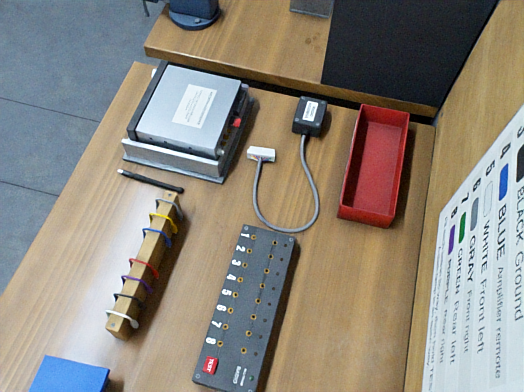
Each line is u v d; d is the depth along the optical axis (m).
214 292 0.834
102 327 0.804
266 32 1.145
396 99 1.049
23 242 1.857
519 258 0.423
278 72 1.084
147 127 0.906
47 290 0.834
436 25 0.868
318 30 1.149
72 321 0.808
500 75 0.623
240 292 0.803
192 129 0.905
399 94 1.032
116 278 0.845
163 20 1.161
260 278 0.815
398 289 0.839
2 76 2.261
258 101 1.043
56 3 2.504
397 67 0.971
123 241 0.879
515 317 0.404
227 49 1.118
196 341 0.793
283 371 0.771
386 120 0.998
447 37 0.883
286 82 1.093
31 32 2.401
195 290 0.835
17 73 2.272
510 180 0.487
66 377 0.723
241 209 0.913
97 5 2.503
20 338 0.795
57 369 0.728
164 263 0.859
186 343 0.791
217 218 0.904
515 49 0.594
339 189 0.937
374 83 1.024
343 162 0.967
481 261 0.509
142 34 2.408
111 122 1.012
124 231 0.889
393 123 1.001
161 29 1.147
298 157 0.973
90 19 2.453
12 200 1.946
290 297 0.830
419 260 0.796
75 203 0.917
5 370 0.772
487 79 0.676
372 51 0.953
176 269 0.854
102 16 2.465
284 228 0.894
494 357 0.425
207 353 0.755
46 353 0.784
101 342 0.792
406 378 0.703
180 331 0.801
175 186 0.927
